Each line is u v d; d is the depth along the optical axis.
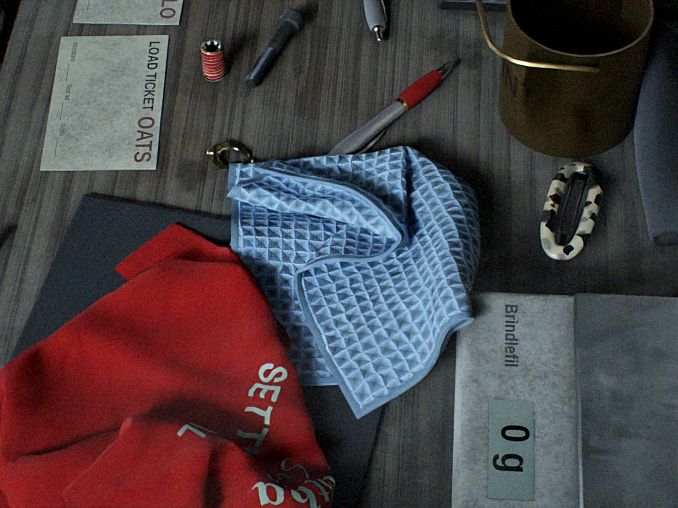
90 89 1.088
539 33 1.074
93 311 0.945
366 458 0.896
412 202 0.995
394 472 0.895
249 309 0.933
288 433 0.889
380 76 1.094
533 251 0.995
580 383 0.867
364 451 0.899
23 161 1.048
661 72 1.025
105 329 0.933
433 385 0.932
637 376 0.869
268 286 0.963
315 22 1.129
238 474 0.854
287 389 0.905
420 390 0.930
